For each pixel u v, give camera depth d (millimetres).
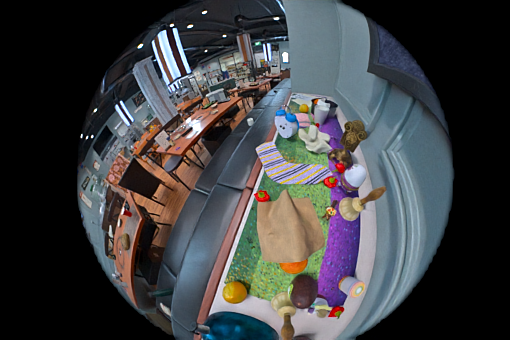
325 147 372
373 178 295
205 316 105
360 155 385
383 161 224
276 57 3803
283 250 195
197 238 323
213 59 4361
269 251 218
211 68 4997
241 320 103
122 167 1278
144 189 976
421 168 78
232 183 448
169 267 489
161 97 1519
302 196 326
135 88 1578
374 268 136
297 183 351
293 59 659
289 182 356
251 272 216
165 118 1860
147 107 2691
